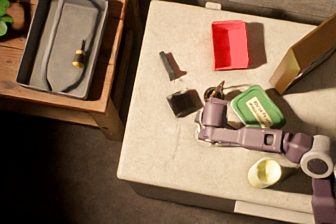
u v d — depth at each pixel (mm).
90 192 2510
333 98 1719
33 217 2484
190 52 1758
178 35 1771
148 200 2499
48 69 1715
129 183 1848
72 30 1742
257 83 1733
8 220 2482
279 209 1669
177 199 2221
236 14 1786
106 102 1697
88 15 1752
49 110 2343
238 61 1744
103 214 2488
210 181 1668
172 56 1756
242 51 1745
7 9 1766
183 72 1744
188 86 1733
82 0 1721
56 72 1712
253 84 1732
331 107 1713
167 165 1680
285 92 1725
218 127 1246
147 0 2356
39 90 1665
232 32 1765
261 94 1654
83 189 2514
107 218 2484
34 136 2570
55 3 1763
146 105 1722
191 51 1758
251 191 1660
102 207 2495
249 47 1759
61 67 1716
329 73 1737
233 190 1661
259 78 1736
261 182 1525
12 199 2508
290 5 2153
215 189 1662
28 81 1707
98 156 2546
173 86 1734
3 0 1638
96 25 1745
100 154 2548
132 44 2502
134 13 2237
